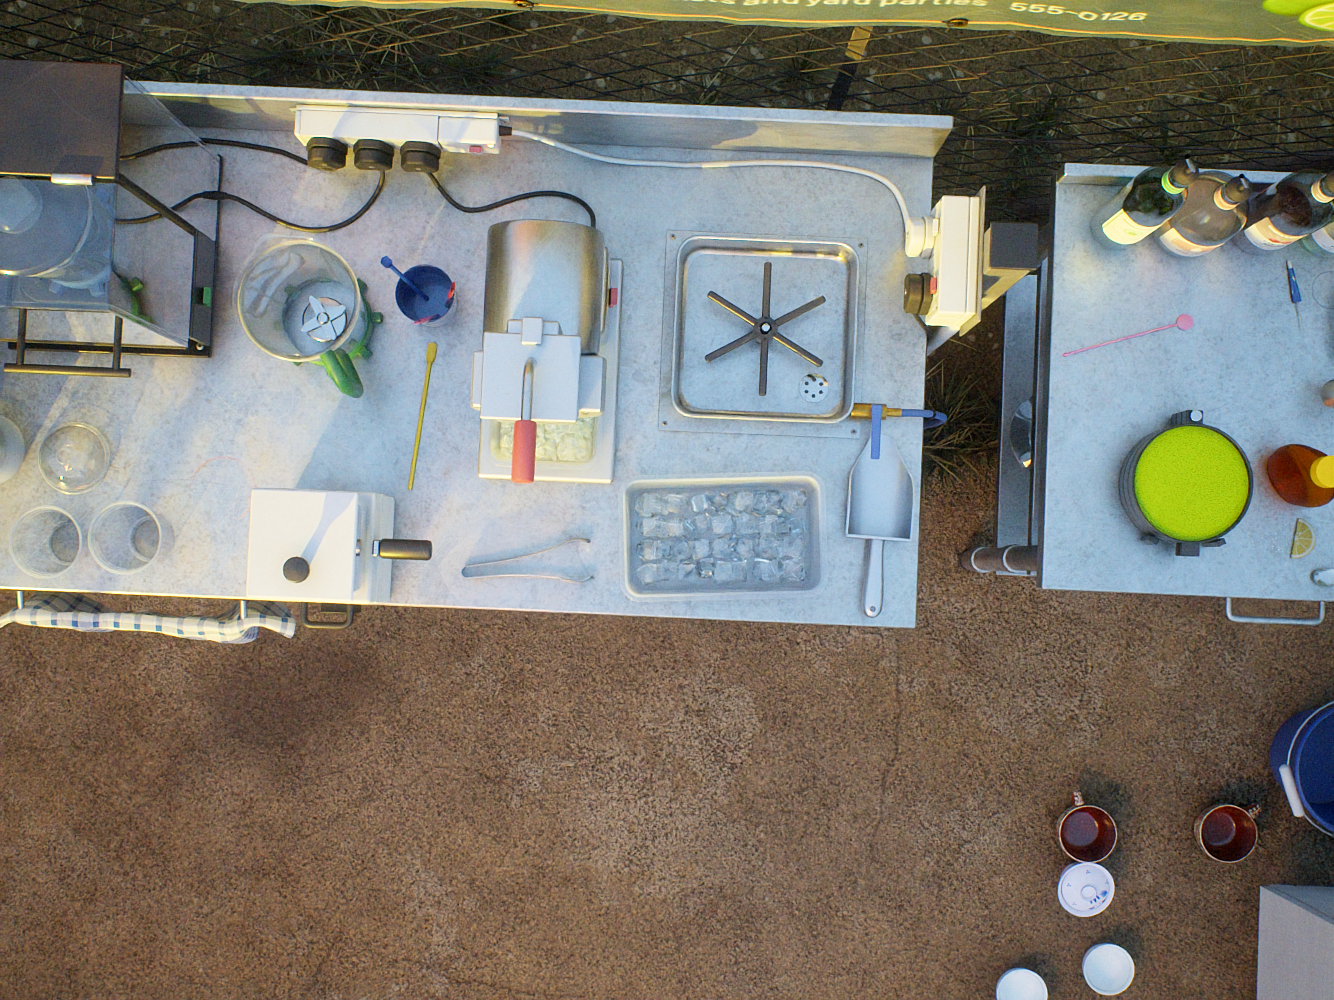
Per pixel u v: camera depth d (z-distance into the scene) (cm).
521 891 329.2
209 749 330.3
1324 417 244.5
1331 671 330.8
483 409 211.2
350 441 246.5
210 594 245.6
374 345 247.1
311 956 328.7
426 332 247.1
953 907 329.0
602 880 329.3
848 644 331.0
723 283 246.5
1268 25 199.1
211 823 329.8
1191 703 330.5
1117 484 244.2
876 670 330.8
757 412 245.6
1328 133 330.6
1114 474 244.2
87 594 331.5
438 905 329.1
